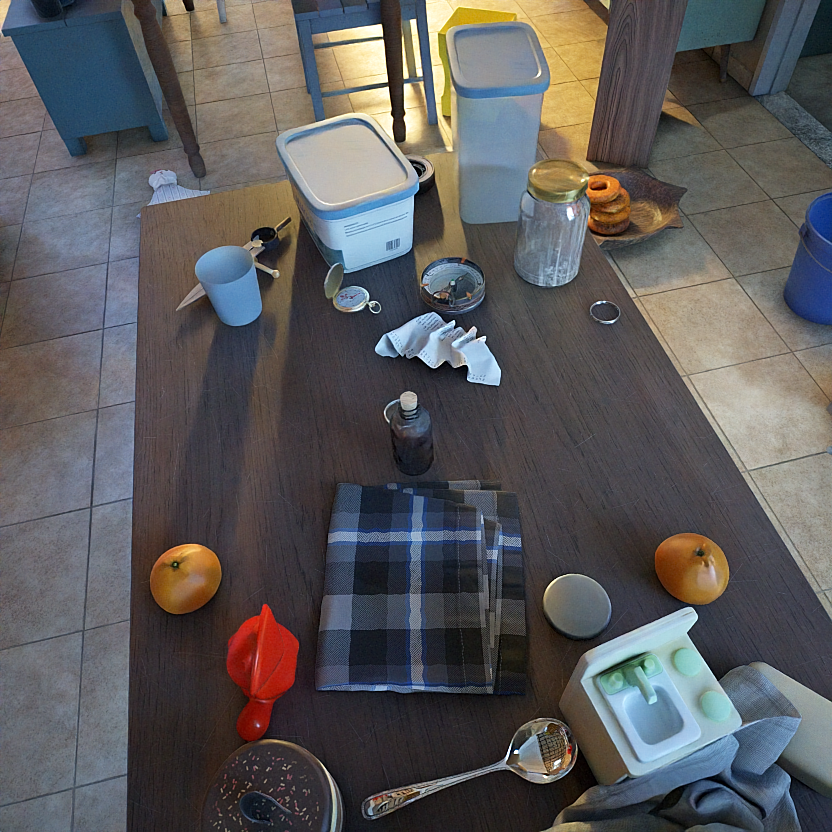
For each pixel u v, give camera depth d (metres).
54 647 1.362
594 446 0.669
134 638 0.572
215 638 0.570
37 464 1.639
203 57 2.898
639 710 0.441
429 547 0.602
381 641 0.553
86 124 2.386
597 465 0.656
